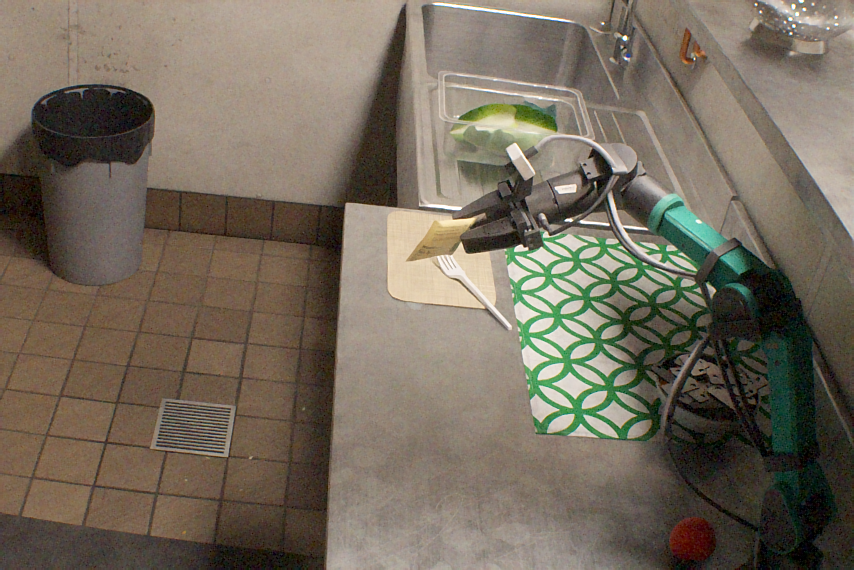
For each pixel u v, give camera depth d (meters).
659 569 1.355
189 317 3.156
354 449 1.476
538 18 3.094
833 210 1.041
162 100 3.281
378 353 1.664
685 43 2.384
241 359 3.029
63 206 3.051
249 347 3.077
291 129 3.349
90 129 3.255
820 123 1.230
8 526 2.368
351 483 1.420
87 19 3.124
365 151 3.398
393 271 1.858
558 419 1.587
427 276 1.859
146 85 3.251
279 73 3.245
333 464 1.445
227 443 2.727
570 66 3.157
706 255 1.290
